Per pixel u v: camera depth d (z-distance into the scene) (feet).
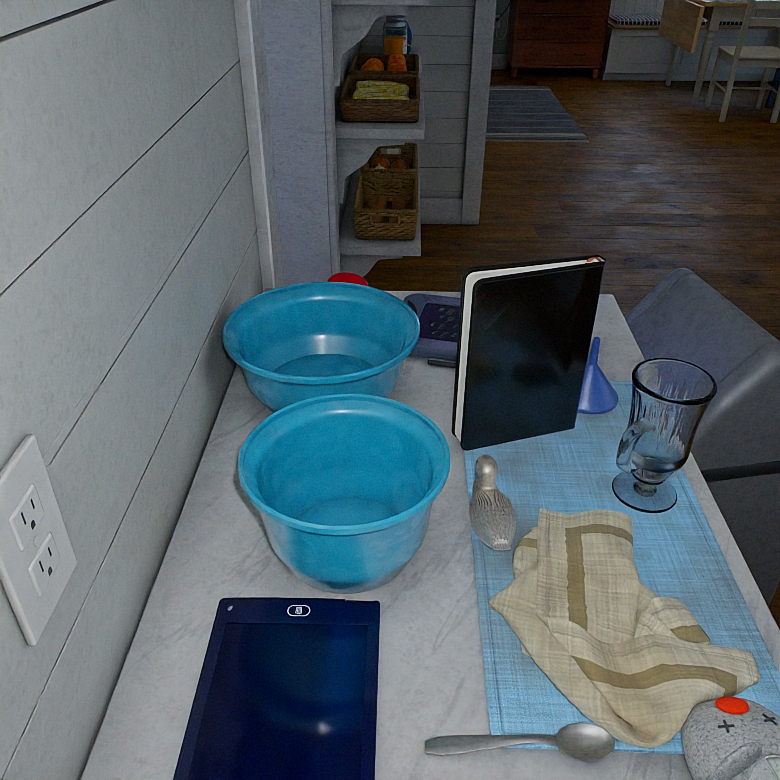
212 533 2.416
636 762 1.790
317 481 2.492
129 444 2.047
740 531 4.549
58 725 1.656
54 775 1.643
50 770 1.624
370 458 2.479
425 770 1.770
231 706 1.892
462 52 11.216
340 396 2.409
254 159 3.523
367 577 2.104
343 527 1.909
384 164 9.734
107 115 1.850
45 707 1.593
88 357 1.770
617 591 2.119
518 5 21.360
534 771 1.770
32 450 1.469
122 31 1.938
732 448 4.120
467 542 2.387
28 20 1.462
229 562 2.312
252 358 3.097
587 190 14.162
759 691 1.937
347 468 2.509
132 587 2.093
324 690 1.931
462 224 12.694
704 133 17.500
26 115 1.460
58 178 1.597
